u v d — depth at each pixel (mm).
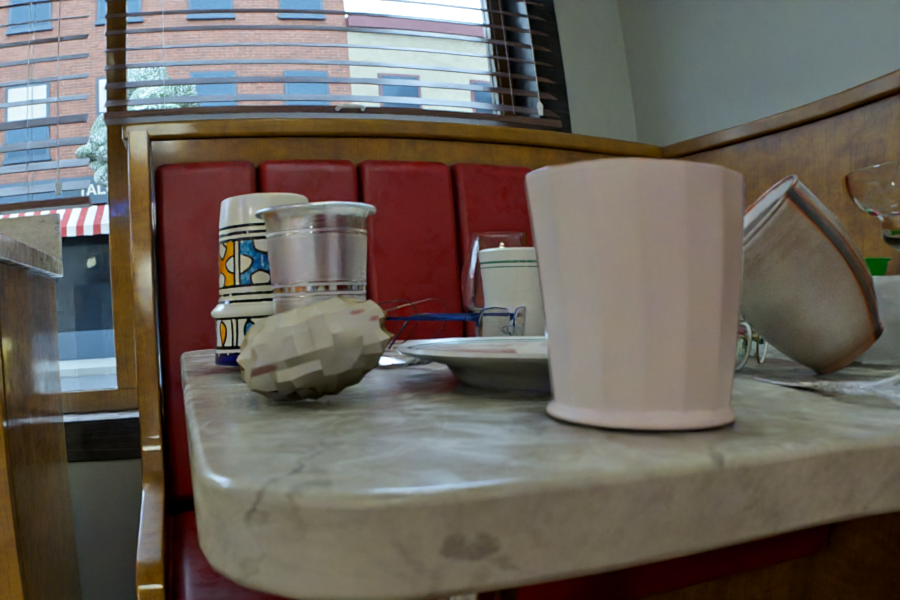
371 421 270
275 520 176
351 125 1268
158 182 1206
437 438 230
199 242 1217
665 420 216
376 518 167
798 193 331
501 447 211
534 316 654
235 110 1313
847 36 876
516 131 1302
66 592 1216
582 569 175
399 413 286
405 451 213
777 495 180
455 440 225
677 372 213
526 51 1429
